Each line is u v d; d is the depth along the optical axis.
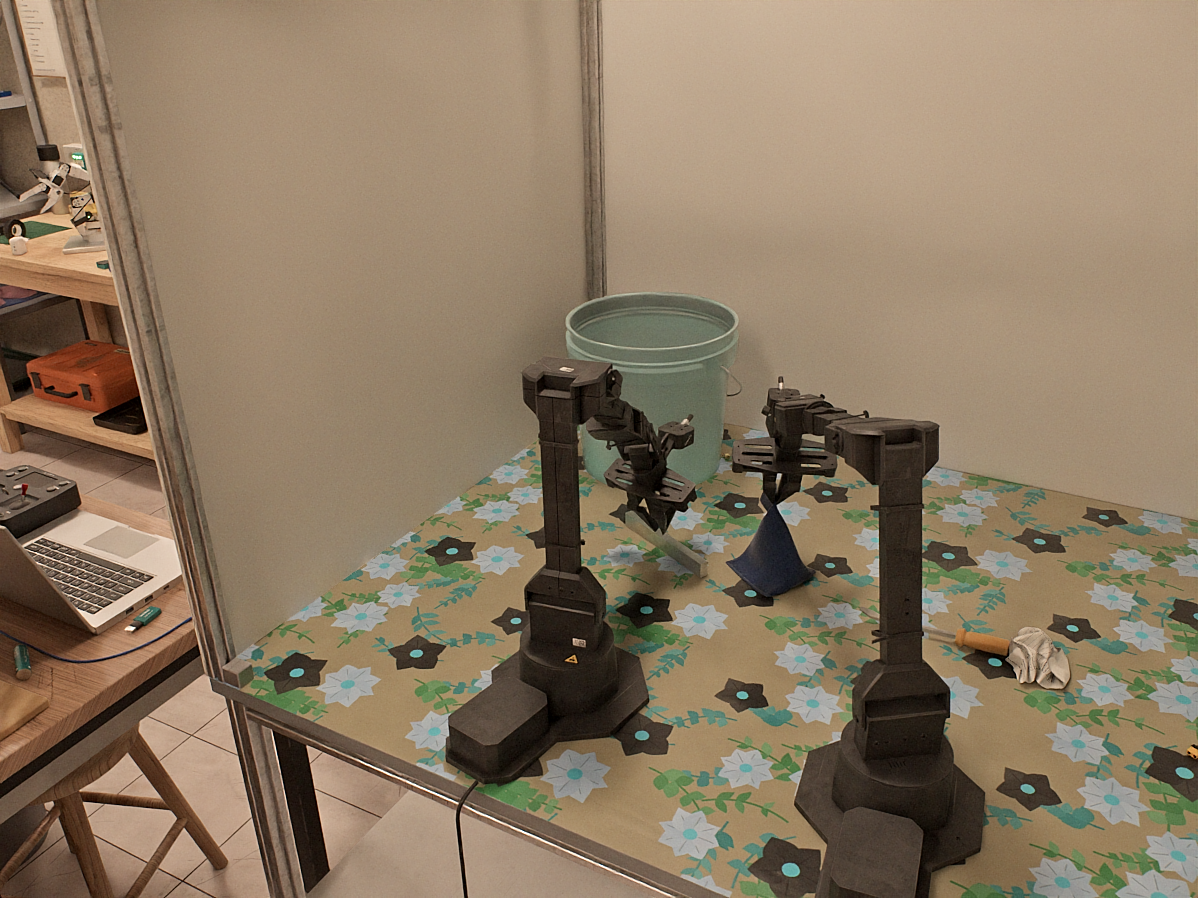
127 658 1.476
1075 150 1.641
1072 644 1.480
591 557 1.711
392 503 1.738
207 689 2.574
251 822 2.186
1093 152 1.630
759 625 1.536
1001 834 1.177
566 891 1.729
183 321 1.297
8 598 1.594
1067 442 1.829
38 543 1.734
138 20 1.162
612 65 1.966
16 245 3.274
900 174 1.787
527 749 1.301
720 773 1.271
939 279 1.825
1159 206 1.615
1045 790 1.235
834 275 1.916
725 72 1.865
